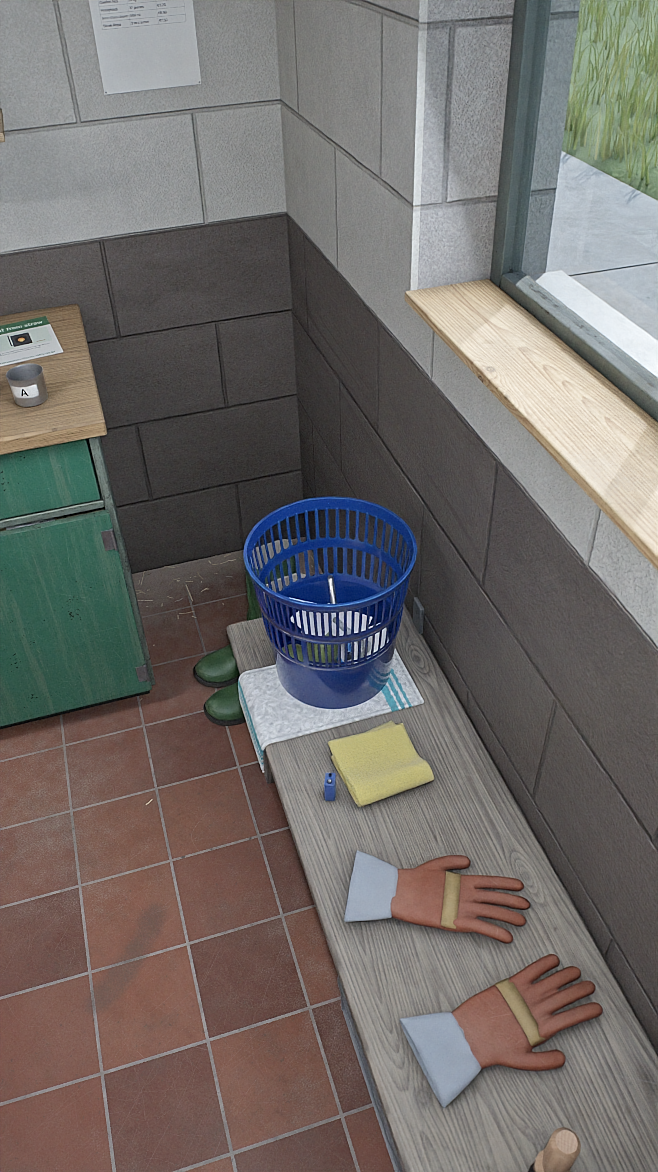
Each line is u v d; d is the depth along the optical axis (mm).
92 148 1861
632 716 1037
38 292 2020
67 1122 1501
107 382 2215
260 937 1753
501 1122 1089
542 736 1307
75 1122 1500
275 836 1930
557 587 1153
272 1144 1467
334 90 1557
